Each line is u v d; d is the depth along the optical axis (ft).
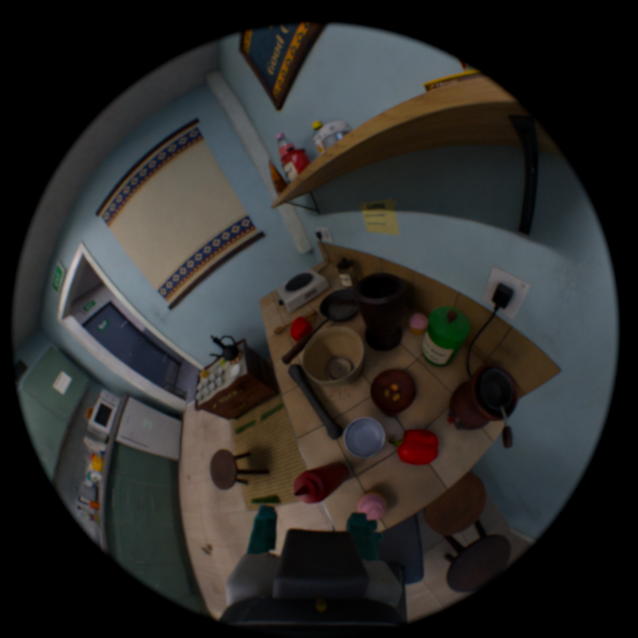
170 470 2.864
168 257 2.419
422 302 1.355
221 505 2.199
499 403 0.445
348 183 1.182
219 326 4.042
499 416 0.381
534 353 0.360
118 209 1.059
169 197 1.684
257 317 4.422
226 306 3.820
